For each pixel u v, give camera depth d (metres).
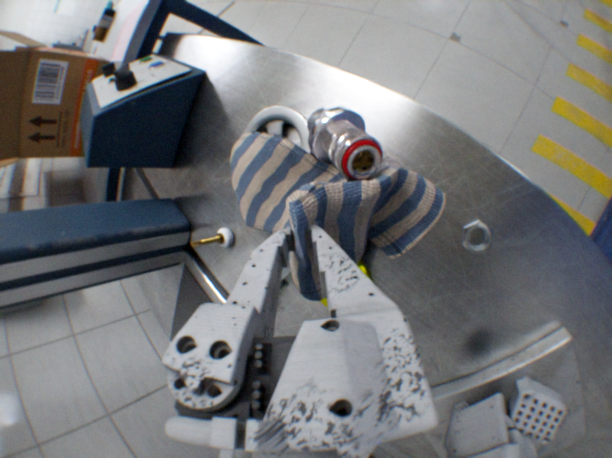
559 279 0.108
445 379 0.160
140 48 0.350
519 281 0.127
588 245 0.093
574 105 0.452
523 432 0.091
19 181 0.447
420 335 0.171
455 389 0.142
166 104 0.260
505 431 0.069
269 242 0.107
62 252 0.165
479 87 0.660
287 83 0.207
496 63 0.598
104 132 0.212
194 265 0.327
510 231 0.129
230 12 1.267
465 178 0.142
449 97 0.731
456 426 0.100
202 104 0.280
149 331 0.462
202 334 0.052
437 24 0.679
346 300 0.073
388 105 0.163
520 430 0.094
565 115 0.486
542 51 0.471
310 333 0.052
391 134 0.166
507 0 0.475
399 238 0.166
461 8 0.601
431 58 0.732
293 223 0.108
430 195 0.142
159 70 0.264
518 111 0.597
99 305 0.423
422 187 0.138
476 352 0.146
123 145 0.245
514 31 0.512
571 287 0.102
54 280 0.164
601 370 0.076
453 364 0.156
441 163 0.150
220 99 0.260
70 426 0.183
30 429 0.116
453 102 0.727
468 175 0.141
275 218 0.199
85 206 0.215
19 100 0.238
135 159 0.273
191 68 0.281
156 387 0.365
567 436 0.073
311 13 0.960
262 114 0.208
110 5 0.468
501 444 0.062
